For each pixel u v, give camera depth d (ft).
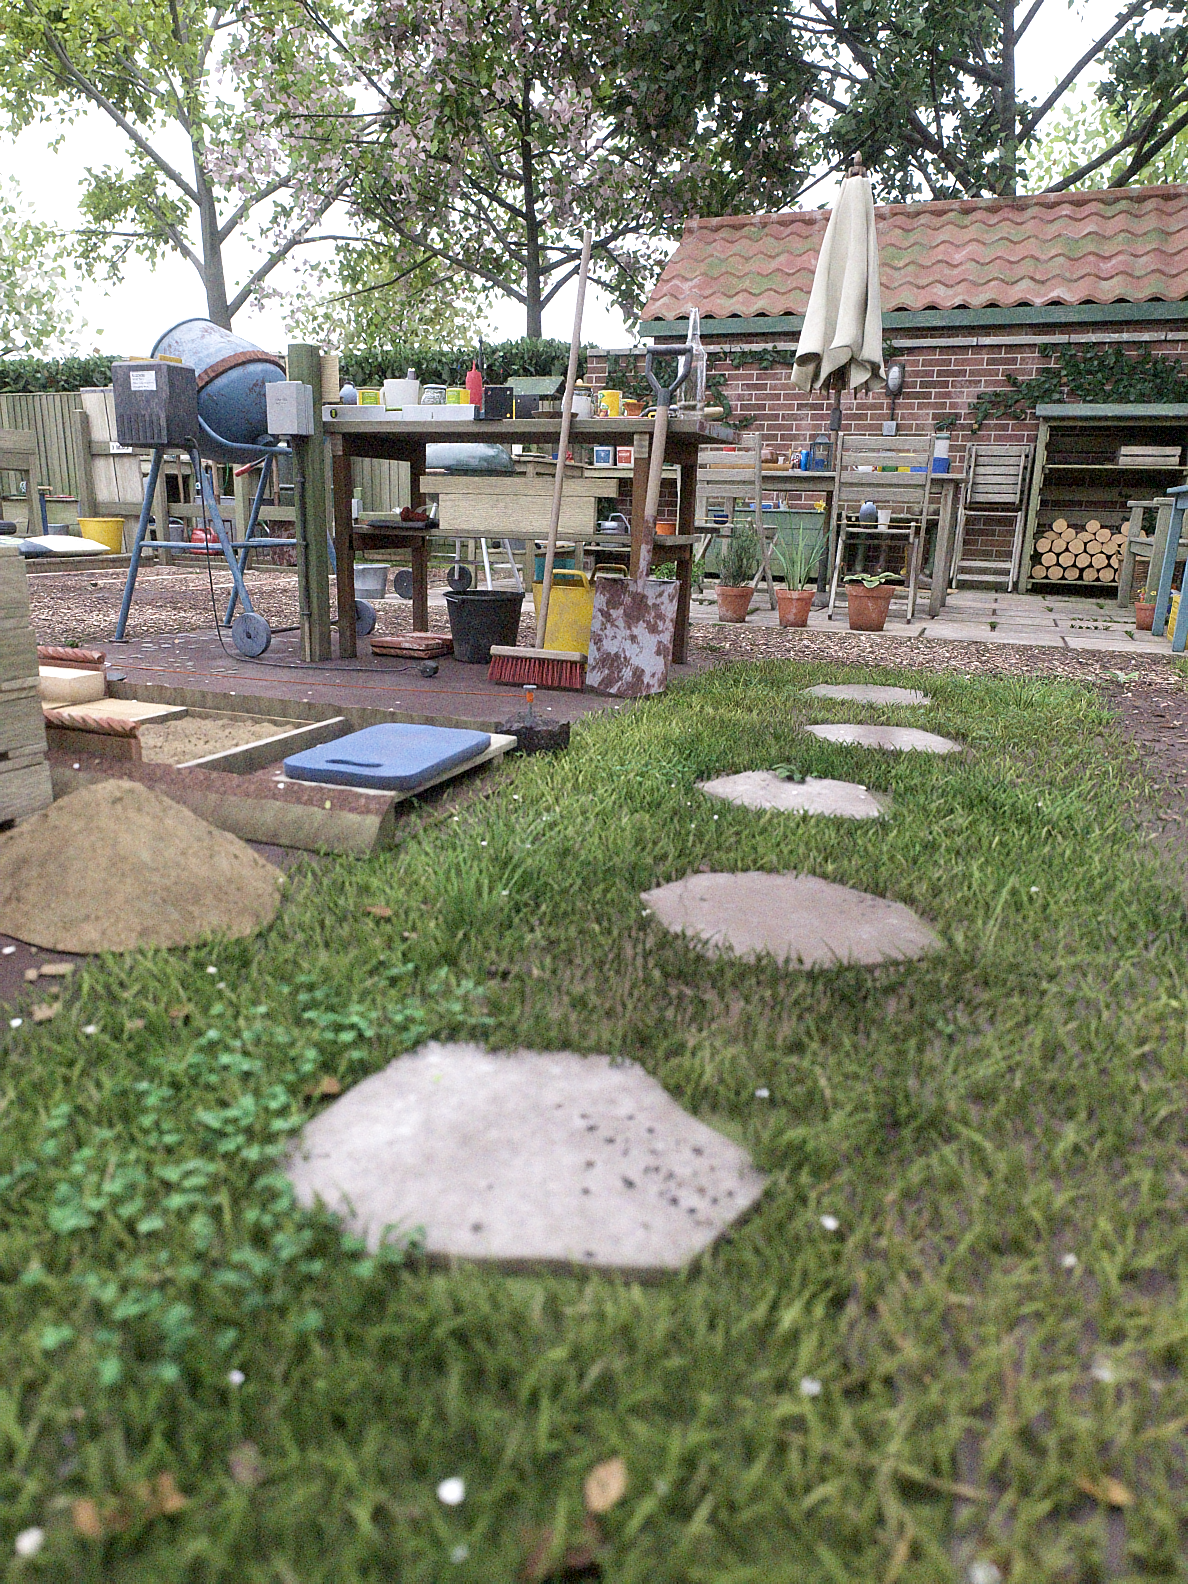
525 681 10.254
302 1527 1.799
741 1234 2.475
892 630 15.943
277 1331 2.231
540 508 10.786
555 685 10.176
